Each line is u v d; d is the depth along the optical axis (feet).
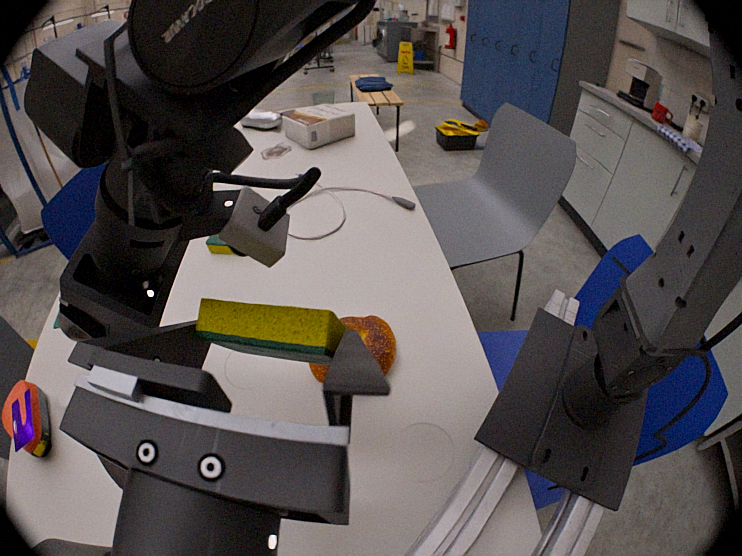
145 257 0.474
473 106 9.780
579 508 0.643
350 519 0.797
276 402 1.070
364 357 0.382
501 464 0.798
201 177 0.416
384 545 0.736
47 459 0.725
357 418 1.035
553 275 4.764
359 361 0.361
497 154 3.403
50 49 0.168
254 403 1.063
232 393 1.086
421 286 1.433
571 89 5.297
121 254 0.437
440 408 1.051
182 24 0.200
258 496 0.195
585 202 5.054
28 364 1.703
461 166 7.209
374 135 2.626
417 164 7.221
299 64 0.316
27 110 0.218
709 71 2.009
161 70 0.240
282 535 0.748
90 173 2.671
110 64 0.201
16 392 0.744
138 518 0.164
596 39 4.187
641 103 3.400
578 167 5.040
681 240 0.386
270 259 0.543
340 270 1.506
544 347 1.026
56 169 5.395
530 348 1.028
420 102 11.068
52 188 5.454
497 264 4.937
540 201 2.938
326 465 0.220
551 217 5.877
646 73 2.902
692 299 0.350
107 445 0.195
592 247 5.268
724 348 2.083
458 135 7.455
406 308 1.352
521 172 3.120
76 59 0.207
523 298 4.453
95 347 0.256
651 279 0.464
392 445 0.968
